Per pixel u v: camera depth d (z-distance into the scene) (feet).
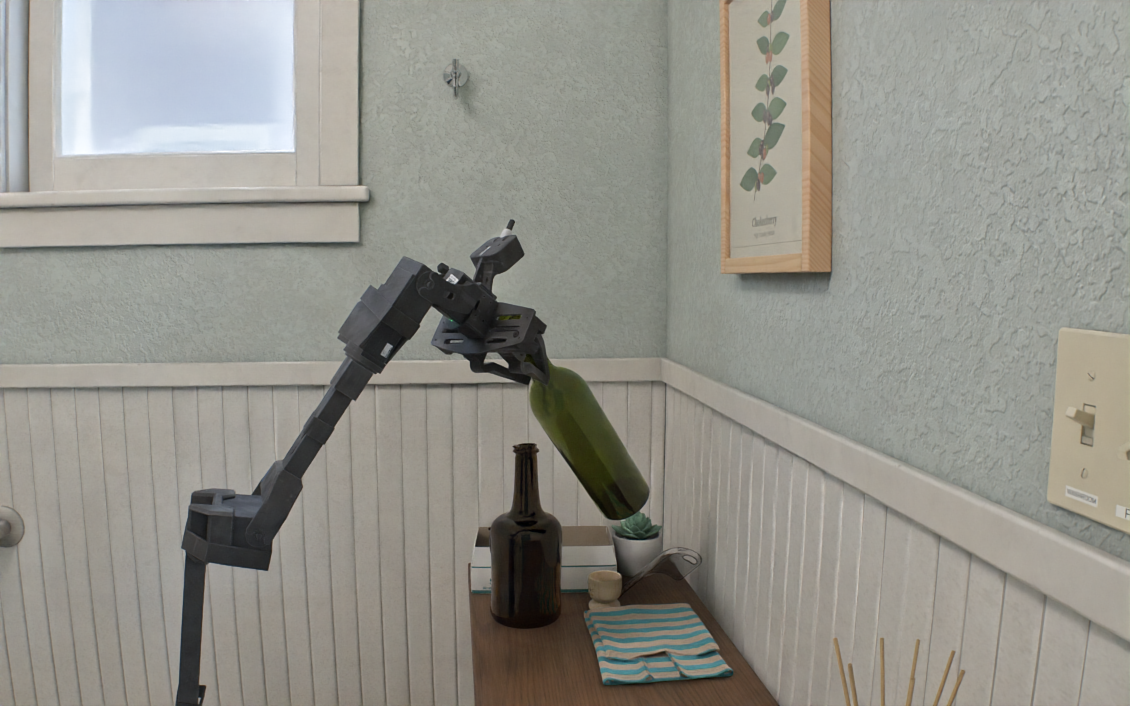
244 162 5.027
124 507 4.928
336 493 5.060
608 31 4.956
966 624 2.051
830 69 2.796
